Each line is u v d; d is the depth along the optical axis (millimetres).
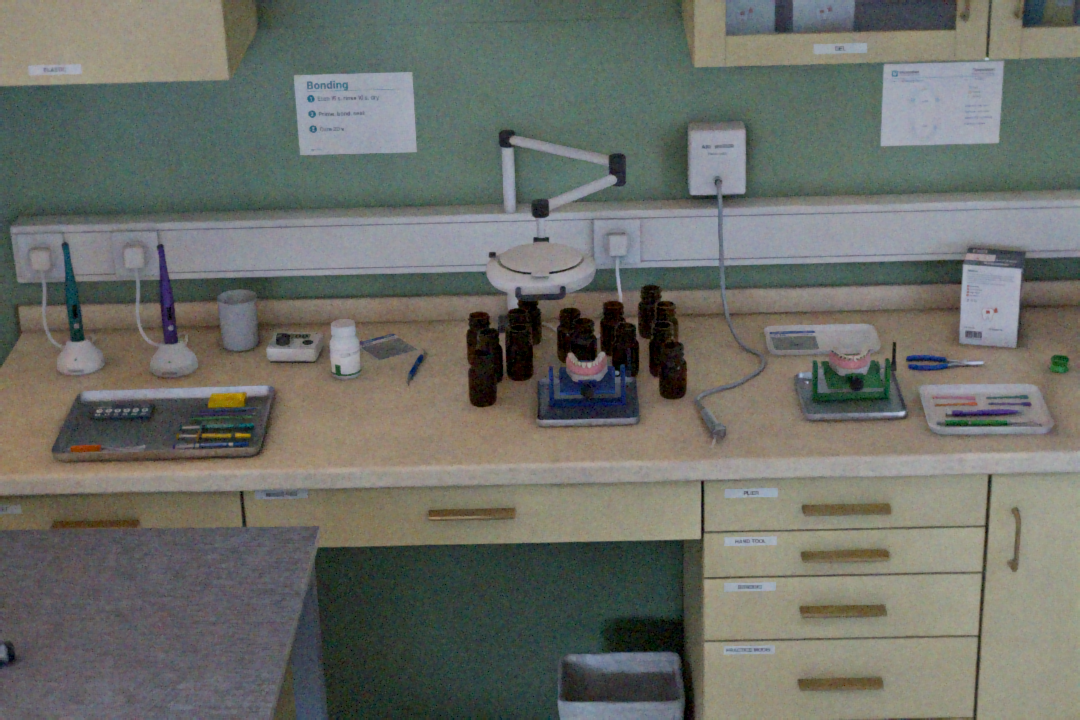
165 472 3287
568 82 3648
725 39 3273
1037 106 3656
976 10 3249
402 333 3777
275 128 3688
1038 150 3688
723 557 3357
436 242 3709
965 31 3262
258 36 3621
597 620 4074
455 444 3345
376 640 4098
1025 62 3624
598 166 3710
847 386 3383
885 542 3343
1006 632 3408
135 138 3699
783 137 3684
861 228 3689
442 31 3614
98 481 3291
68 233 3710
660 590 4045
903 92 3648
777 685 3454
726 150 3632
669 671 3876
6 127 3693
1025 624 3401
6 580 3036
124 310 3821
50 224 3710
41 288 3817
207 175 3725
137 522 3332
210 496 3323
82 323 3646
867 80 3640
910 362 3588
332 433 3397
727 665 3440
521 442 3344
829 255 3710
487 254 3717
